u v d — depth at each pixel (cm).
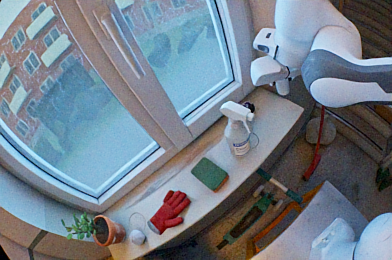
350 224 24.5
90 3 12.9
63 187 27.1
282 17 16.5
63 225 19.2
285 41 21.0
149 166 44.3
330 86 12.7
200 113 44.3
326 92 13.8
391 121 53.3
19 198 10.4
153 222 34.2
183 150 49.7
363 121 90.5
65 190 27.2
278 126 44.2
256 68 32.4
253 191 114.9
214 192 37.1
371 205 50.3
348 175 84.2
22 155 15.8
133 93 29.7
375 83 7.0
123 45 17.6
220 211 91.6
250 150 42.3
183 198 37.3
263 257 32.9
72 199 29.5
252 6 33.7
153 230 32.1
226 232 98.2
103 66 22.5
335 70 11.2
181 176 43.6
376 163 69.6
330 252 17.4
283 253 31.1
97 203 37.8
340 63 10.4
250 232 92.3
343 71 10.3
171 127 38.9
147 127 36.6
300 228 35.0
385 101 6.7
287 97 54.4
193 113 45.2
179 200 36.8
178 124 39.8
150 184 44.5
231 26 32.8
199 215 34.2
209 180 37.1
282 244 33.8
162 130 40.3
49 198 22.9
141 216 37.5
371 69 6.8
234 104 30.1
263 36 27.1
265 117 48.1
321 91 14.5
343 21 10.0
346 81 10.5
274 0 26.7
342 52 10.5
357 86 9.5
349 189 76.0
